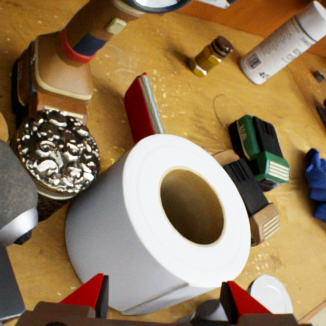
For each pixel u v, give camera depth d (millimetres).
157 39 730
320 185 740
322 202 775
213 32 879
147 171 401
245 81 860
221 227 435
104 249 392
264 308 140
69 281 420
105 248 391
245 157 688
